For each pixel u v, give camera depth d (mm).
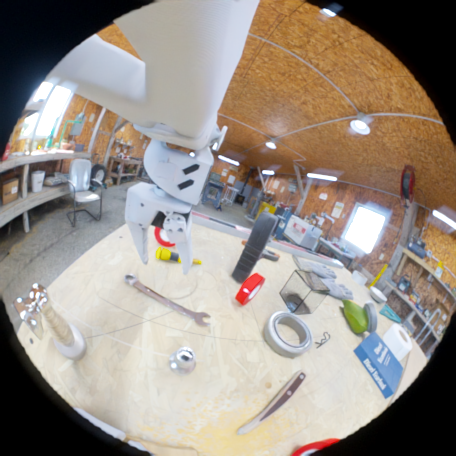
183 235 135
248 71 1049
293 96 1248
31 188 598
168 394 77
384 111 513
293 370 145
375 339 180
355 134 1243
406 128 407
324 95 939
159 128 75
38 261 532
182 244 154
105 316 128
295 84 1002
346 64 345
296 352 161
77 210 1623
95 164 2607
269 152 4294
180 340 156
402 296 927
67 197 1762
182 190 122
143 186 131
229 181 9341
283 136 2664
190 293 251
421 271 796
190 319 197
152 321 164
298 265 566
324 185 3999
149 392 69
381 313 354
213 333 188
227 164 9057
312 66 602
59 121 813
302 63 629
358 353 160
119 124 2960
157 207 118
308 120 1636
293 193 5531
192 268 324
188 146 95
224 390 103
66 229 1175
